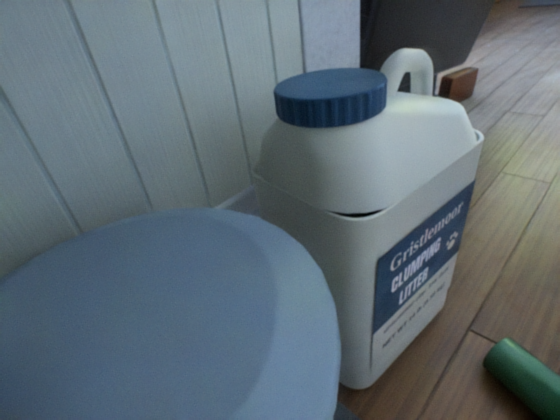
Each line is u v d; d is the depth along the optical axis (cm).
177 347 12.9
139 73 27.7
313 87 24.3
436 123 26.1
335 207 23.8
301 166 24.8
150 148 30.4
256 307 14.1
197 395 11.3
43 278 17.4
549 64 119.6
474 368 36.2
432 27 64.9
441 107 27.7
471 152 29.3
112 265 17.4
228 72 34.0
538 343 37.5
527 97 97.0
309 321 13.8
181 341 13.1
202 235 18.7
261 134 39.5
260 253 16.9
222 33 32.1
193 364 12.2
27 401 11.8
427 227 28.9
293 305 14.2
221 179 37.4
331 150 23.0
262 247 17.3
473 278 46.1
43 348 13.6
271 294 14.6
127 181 29.8
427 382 35.6
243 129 37.4
